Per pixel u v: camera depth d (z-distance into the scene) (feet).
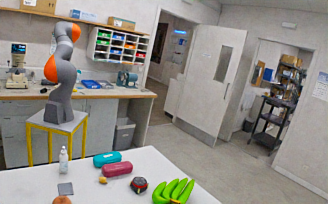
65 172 2.698
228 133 12.183
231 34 10.002
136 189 2.699
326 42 7.817
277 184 8.443
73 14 6.396
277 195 7.590
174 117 13.403
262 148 12.378
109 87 7.624
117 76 8.368
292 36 9.095
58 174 2.644
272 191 7.843
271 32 9.970
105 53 7.796
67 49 4.413
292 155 9.133
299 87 20.366
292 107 10.828
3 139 4.946
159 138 10.886
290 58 15.799
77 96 6.096
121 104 9.930
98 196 2.473
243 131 14.901
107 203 2.397
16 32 5.819
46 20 6.366
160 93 20.708
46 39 6.607
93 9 7.372
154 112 14.763
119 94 7.266
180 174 3.415
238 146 11.989
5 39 5.646
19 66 5.646
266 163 10.379
